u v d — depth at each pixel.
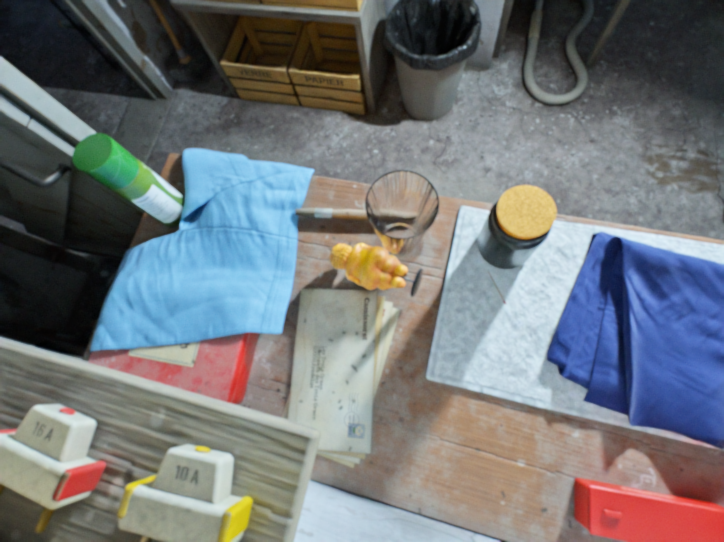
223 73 1.587
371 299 0.509
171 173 0.614
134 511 0.161
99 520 0.181
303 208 0.566
